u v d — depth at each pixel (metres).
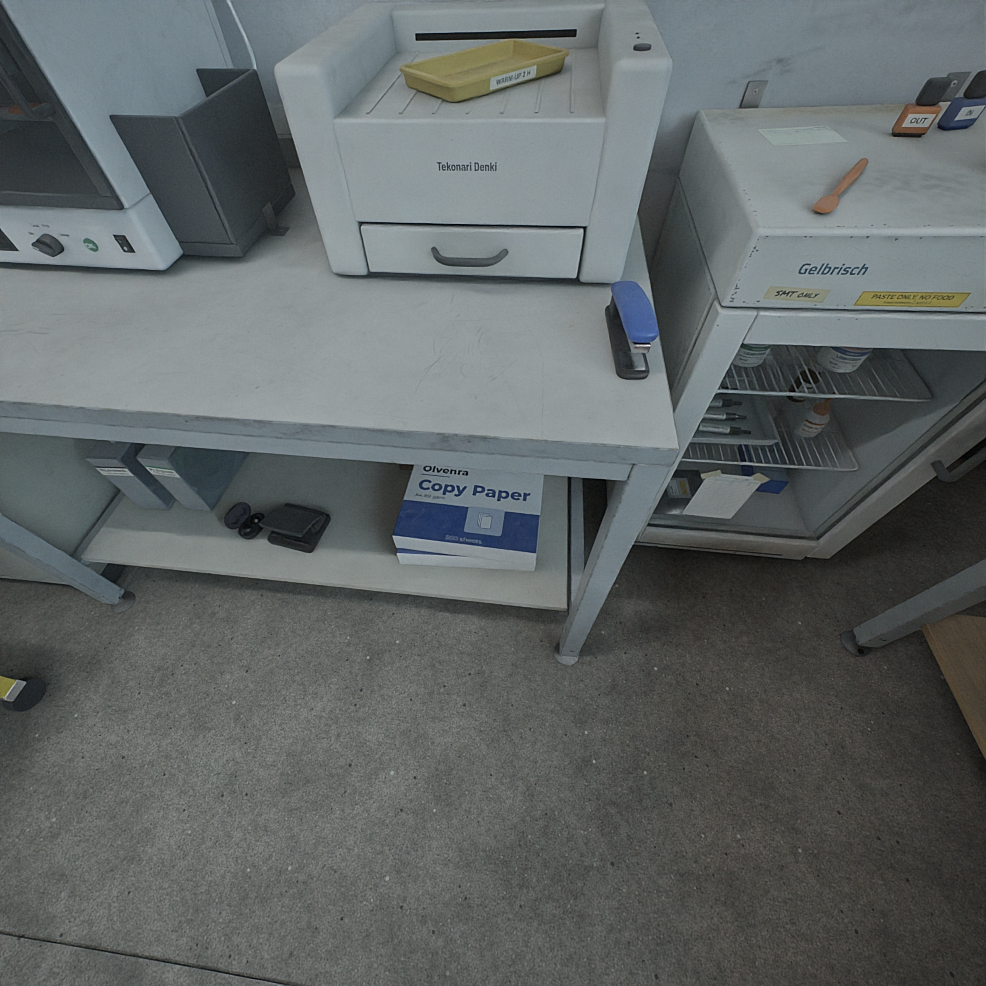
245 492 1.139
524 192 0.560
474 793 0.921
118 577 1.237
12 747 1.001
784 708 0.999
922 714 0.987
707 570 1.197
